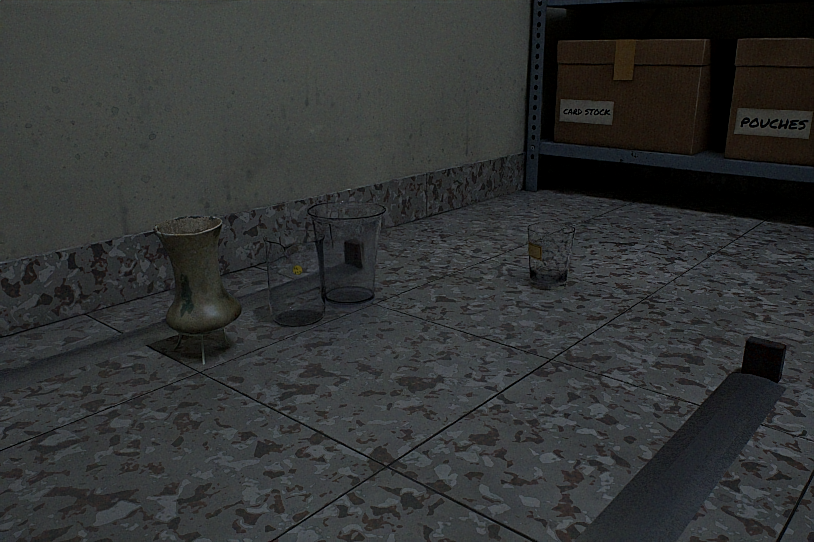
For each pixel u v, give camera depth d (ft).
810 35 5.310
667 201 5.629
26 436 2.257
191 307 2.712
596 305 3.377
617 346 2.915
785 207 5.418
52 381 2.630
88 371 2.710
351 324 3.158
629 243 4.436
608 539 1.750
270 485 1.999
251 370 2.711
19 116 2.940
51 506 1.912
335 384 2.597
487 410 2.407
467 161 5.448
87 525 1.835
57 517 1.867
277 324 3.162
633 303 3.401
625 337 3.004
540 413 2.386
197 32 3.486
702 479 2.003
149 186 3.451
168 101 3.440
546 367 2.727
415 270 3.918
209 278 2.726
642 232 4.696
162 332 3.048
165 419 2.357
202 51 3.527
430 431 2.277
